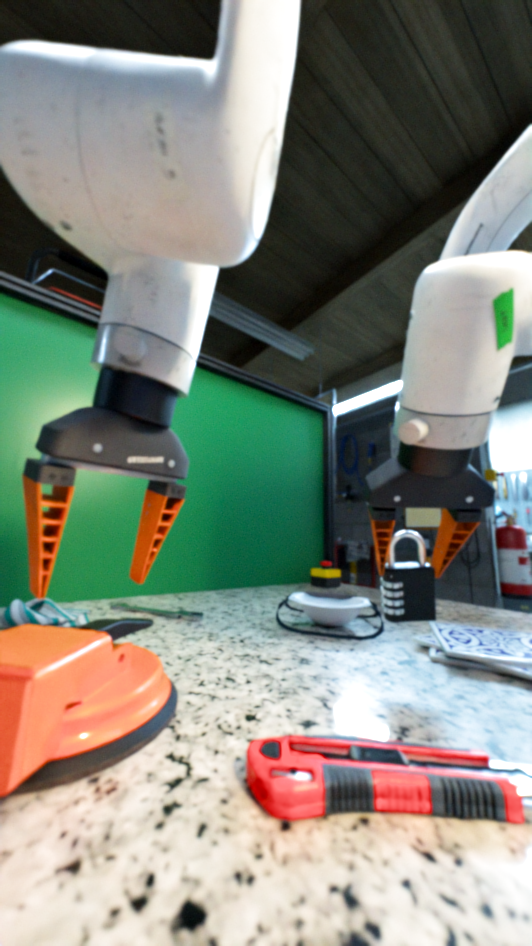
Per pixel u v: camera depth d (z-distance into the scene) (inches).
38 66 5.37
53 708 7.33
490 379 9.01
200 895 5.09
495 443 156.67
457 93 62.16
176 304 8.69
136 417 9.13
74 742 7.78
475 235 11.28
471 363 8.80
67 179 5.95
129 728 8.55
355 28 54.61
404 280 106.75
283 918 4.82
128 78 5.19
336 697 11.68
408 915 4.91
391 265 92.07
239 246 6.57
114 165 5.62
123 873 5.39
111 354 8.47
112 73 5.23
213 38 56.20
